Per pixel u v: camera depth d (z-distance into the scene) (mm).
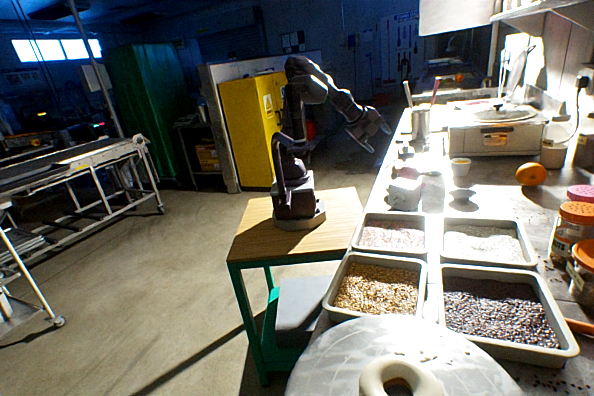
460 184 1035
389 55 7418
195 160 4434
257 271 2286
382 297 598
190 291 2191
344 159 4305
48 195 4918
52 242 2557
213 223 3116
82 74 3480
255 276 2236
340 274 653
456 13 3042
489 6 2930
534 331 486
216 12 8563
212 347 1716
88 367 1722
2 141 3805
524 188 945
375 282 641
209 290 2170
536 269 634
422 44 7074
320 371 411
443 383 373
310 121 4797
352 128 926
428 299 605
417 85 3326
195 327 1871
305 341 1430
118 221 3532
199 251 2667
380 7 7085
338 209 1397
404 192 904
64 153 2944
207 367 1604
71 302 2285
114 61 3647
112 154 2937
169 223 3274
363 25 7365
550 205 840
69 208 4197
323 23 7671
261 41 8354
